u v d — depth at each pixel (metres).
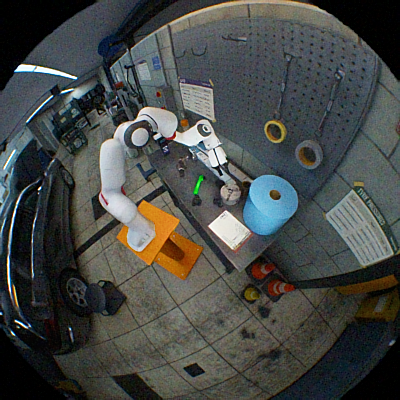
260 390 0.631
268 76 0.383
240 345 1.083
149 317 1.318
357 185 0.344
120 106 2.507
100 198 0.586
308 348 0.855
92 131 4.081
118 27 0.460
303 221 0.767
